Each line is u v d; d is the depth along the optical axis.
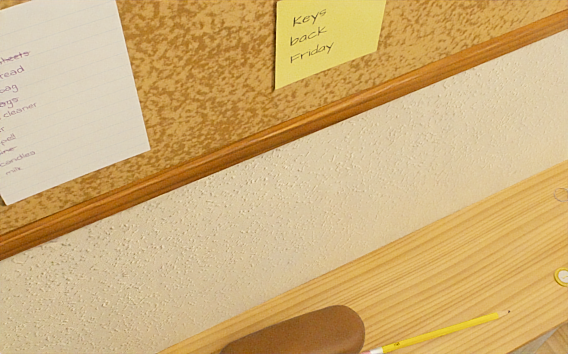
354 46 0.465
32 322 0.578
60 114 0.385
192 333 0.763
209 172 0.493
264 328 0.743
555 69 0.676
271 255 0.701
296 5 0.406
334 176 0.631
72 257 0.529
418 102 0.597
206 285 0.683
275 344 0.724
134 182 0.469
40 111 0.376
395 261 0.821
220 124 0.465
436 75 0.538
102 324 0.642
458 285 0.808
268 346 0.723
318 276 0.810
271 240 0.673
